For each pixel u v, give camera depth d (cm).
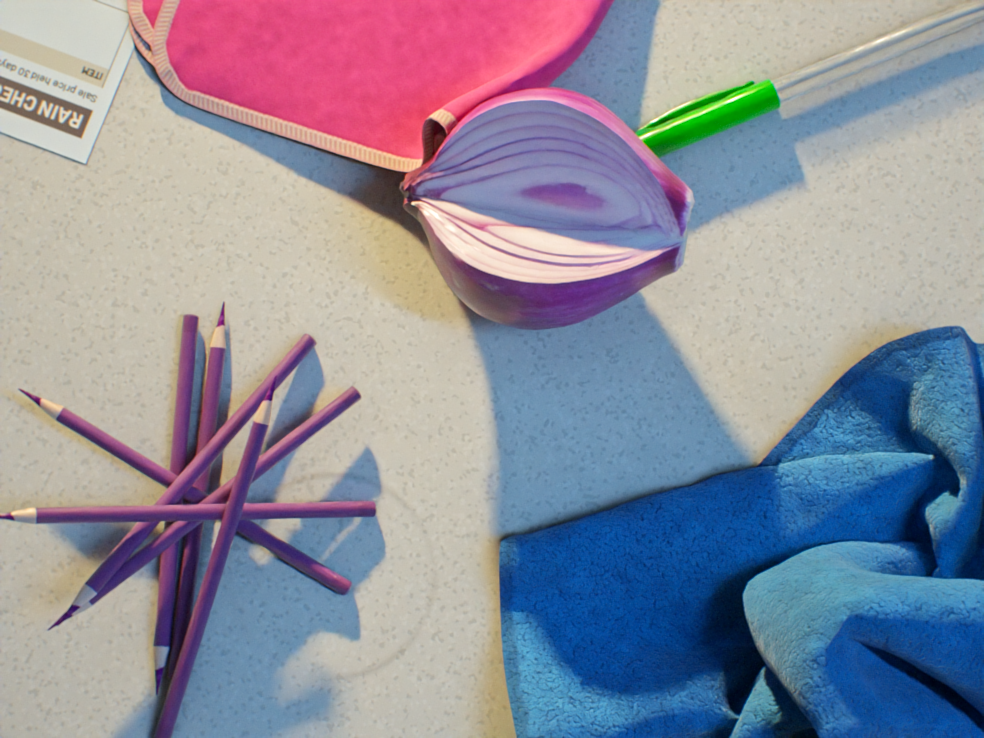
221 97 80.2
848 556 76.7
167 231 80.0
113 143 80.3
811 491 77.5
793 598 74.1
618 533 77.4
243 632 78.3
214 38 80.3
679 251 75.6
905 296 79.9
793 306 79.8
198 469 77.6
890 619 72.1
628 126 80.5
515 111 74.8
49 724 77.9
